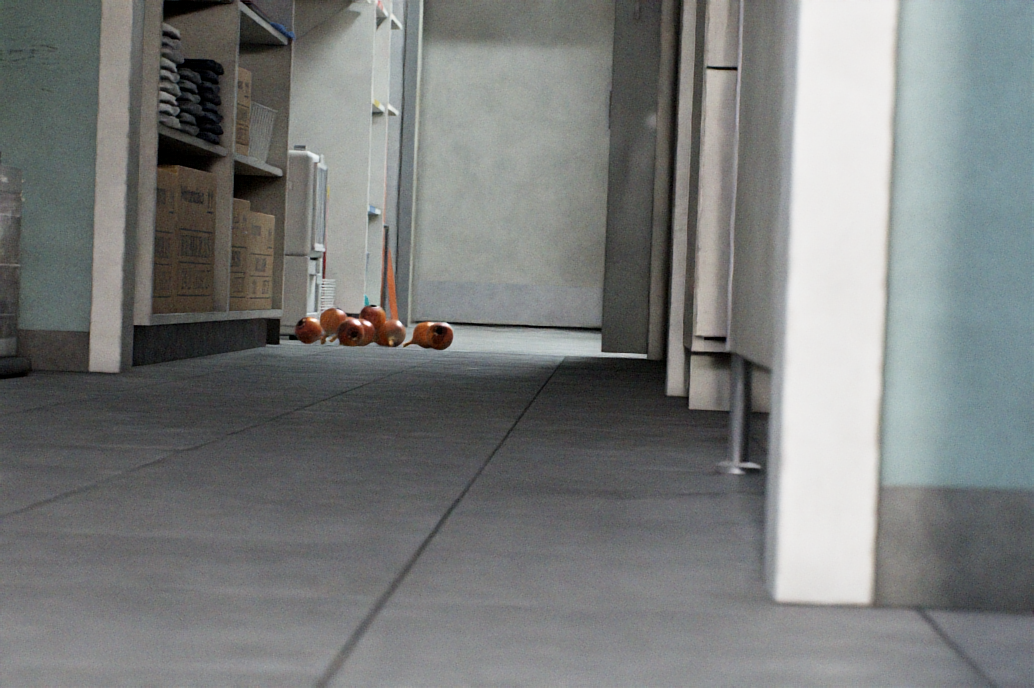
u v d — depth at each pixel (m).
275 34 6.681
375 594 1.492
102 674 1.154
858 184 1.518
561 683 1.183
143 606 1.397
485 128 12.363
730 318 2.699
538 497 2.242
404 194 11.188
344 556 1.692
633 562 1.728
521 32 12.348
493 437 3.122
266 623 1.347
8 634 1.269
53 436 2.808
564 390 4.697
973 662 1.309
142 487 2.181
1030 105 1.524
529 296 12.370
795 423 1.522
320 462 2.568
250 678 1.159
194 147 5.565
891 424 1.530
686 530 1.980
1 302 4.392
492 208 12.369
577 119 12.347
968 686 1.223
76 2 4.654
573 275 12.362
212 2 5.928
